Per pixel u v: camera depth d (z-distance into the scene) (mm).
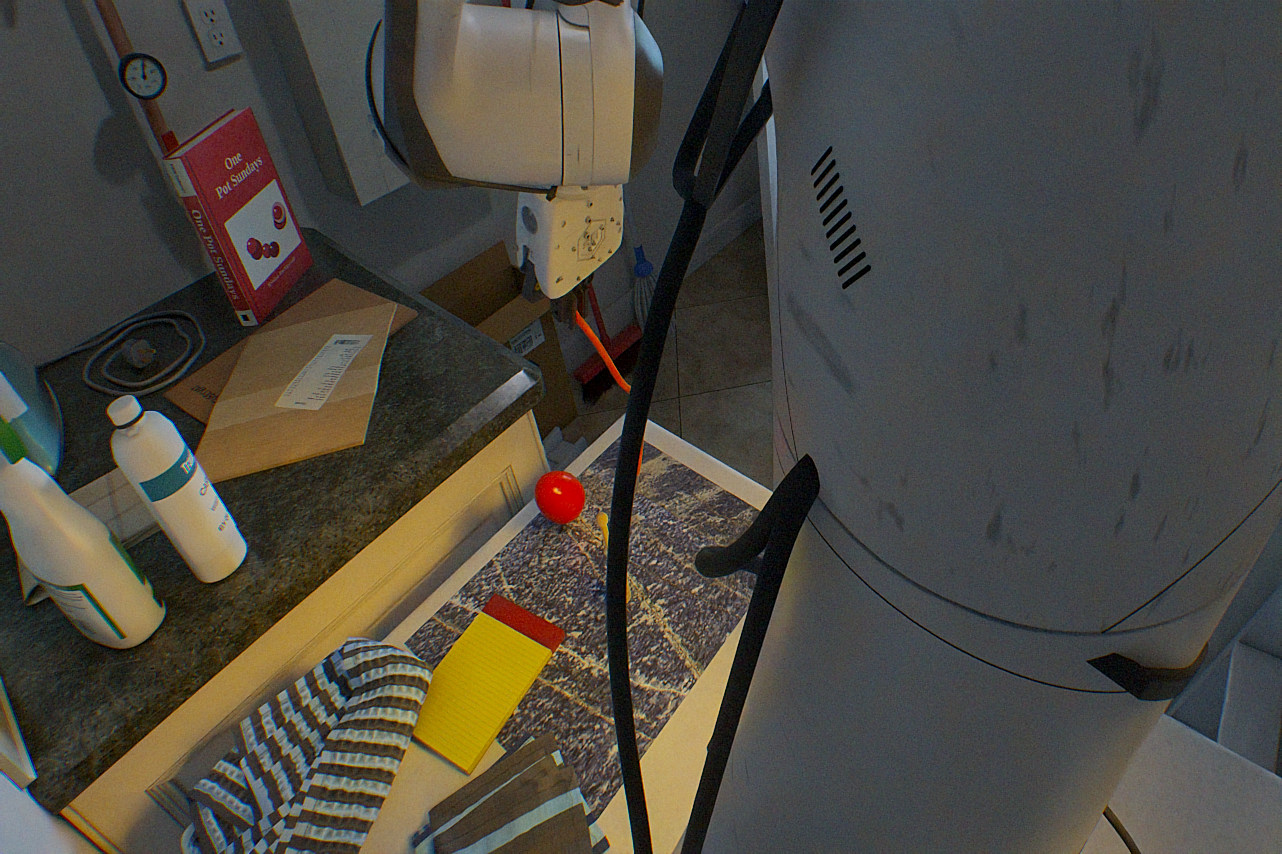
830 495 122
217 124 979
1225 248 77
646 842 176
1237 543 106
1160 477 93
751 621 133
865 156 92
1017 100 76
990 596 109
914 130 85
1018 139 78
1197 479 94
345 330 996
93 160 1225
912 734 139
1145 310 81
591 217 629
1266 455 96
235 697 701
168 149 1250
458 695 671
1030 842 157
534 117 423
